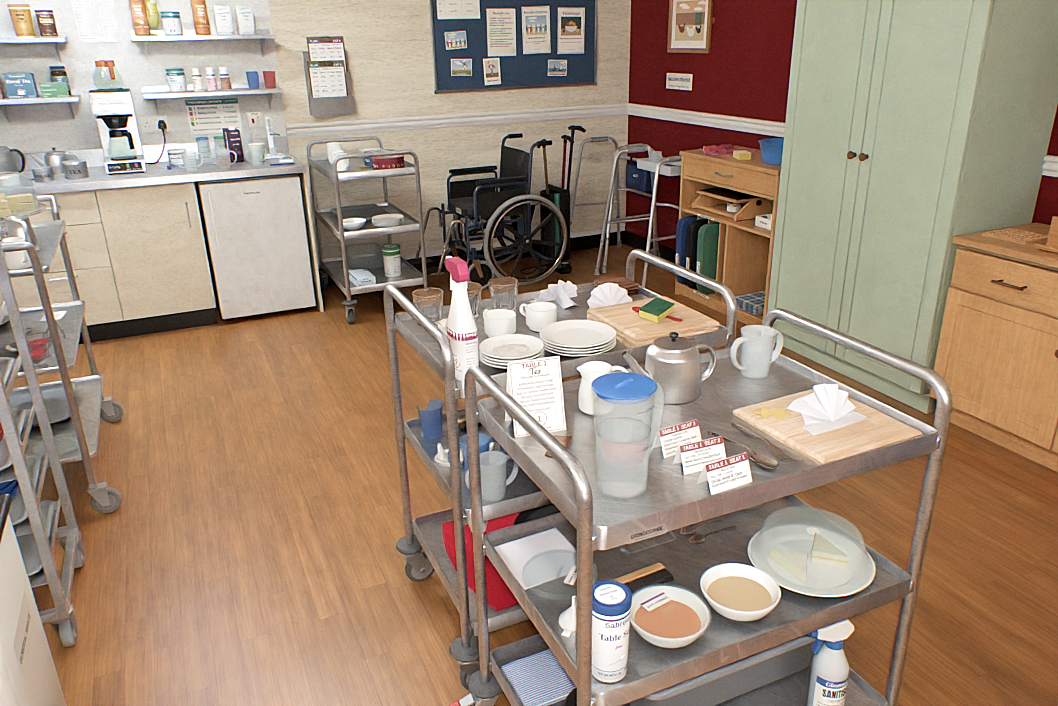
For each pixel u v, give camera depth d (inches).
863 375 151.19
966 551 103.40
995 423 126.15
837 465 56.12
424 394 151.63
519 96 225.16
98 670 87.39
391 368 88.72
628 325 80.47
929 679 83.56
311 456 130.29
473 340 70.87
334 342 178.36
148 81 187.17
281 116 201.32
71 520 101.57
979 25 116.66
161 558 105.76
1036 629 90.11
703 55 204.33
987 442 129.79
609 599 54.21
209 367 166.44
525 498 77.16
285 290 192.93
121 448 134.39
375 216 192.08
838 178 145.45
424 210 224.73
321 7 197.08
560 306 91.32
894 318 139.44
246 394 153.46
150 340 182.09
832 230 148.89
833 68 142.23
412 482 122.02
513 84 222.79
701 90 207.44
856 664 85.64
